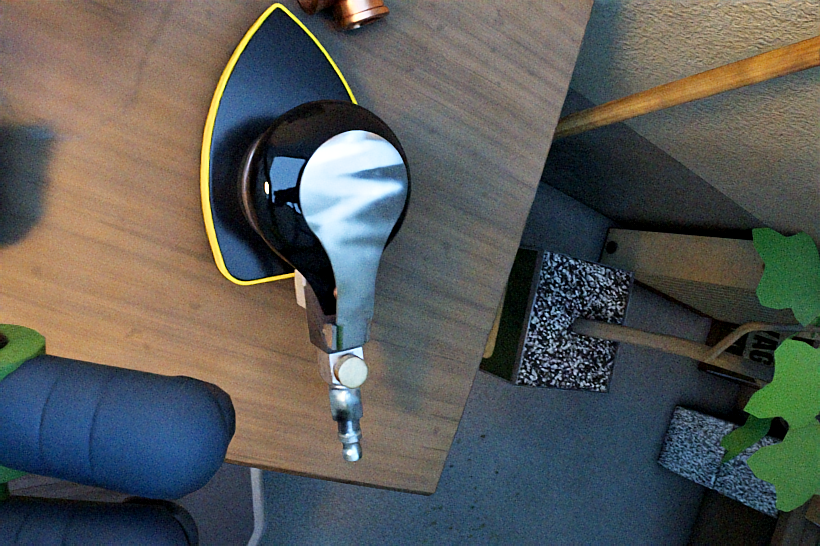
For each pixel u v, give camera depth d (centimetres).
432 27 34.4
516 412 148.5
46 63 25.6
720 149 88.6
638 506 176.4
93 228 27.5
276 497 121.8
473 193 37.0
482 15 35.8
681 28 61.9
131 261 28.5
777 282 62.5
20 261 26.1
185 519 7.0
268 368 32.3
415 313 36.1
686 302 164.2
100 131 27.1
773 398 59.6
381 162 24.1
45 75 25.7
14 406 6.2
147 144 28.2
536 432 152.5
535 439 152.6
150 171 28.4
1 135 25.1
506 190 38.1
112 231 27.9
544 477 155.9
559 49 38.8
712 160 93.9
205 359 30.7
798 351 57.8
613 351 114.1
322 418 34.2
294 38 29.1
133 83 27.5
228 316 31.0
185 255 29.7
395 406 36.3
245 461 32.3
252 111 28.8
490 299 38.5
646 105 57.2
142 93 27.7
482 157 37.0
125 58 27.2
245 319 31.5
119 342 28.6
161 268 29.2
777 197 98.5
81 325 27.7
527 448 151.7
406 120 34.4
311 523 126.2
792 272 62.8
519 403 148.5
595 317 110.7
